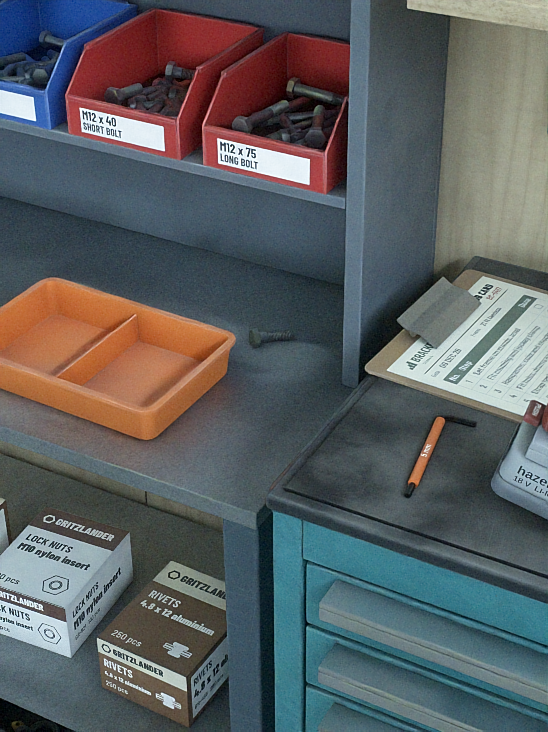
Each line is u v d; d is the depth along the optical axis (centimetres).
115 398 136.5
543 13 108.7
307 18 147.9
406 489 115.3
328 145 132.5
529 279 144.6
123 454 136.2
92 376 146.9
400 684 117.1
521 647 110.3
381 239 139.9
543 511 108.6
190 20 153.6
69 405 140.9
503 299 140.4
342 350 151.8
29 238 174.2
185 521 196.0
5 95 148.9
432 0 112.7
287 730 130.6
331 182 135.1
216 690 168.0
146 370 148.2
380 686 116.9
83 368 144.9
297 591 120.2
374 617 113.2
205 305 160.1
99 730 164.0
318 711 127.3
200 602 169.9
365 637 119.1
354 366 144.0
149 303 160.6
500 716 114.1
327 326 156.0
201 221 169.2
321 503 114.5
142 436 137.5
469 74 143.3
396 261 145.4
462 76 143.8
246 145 136.6
